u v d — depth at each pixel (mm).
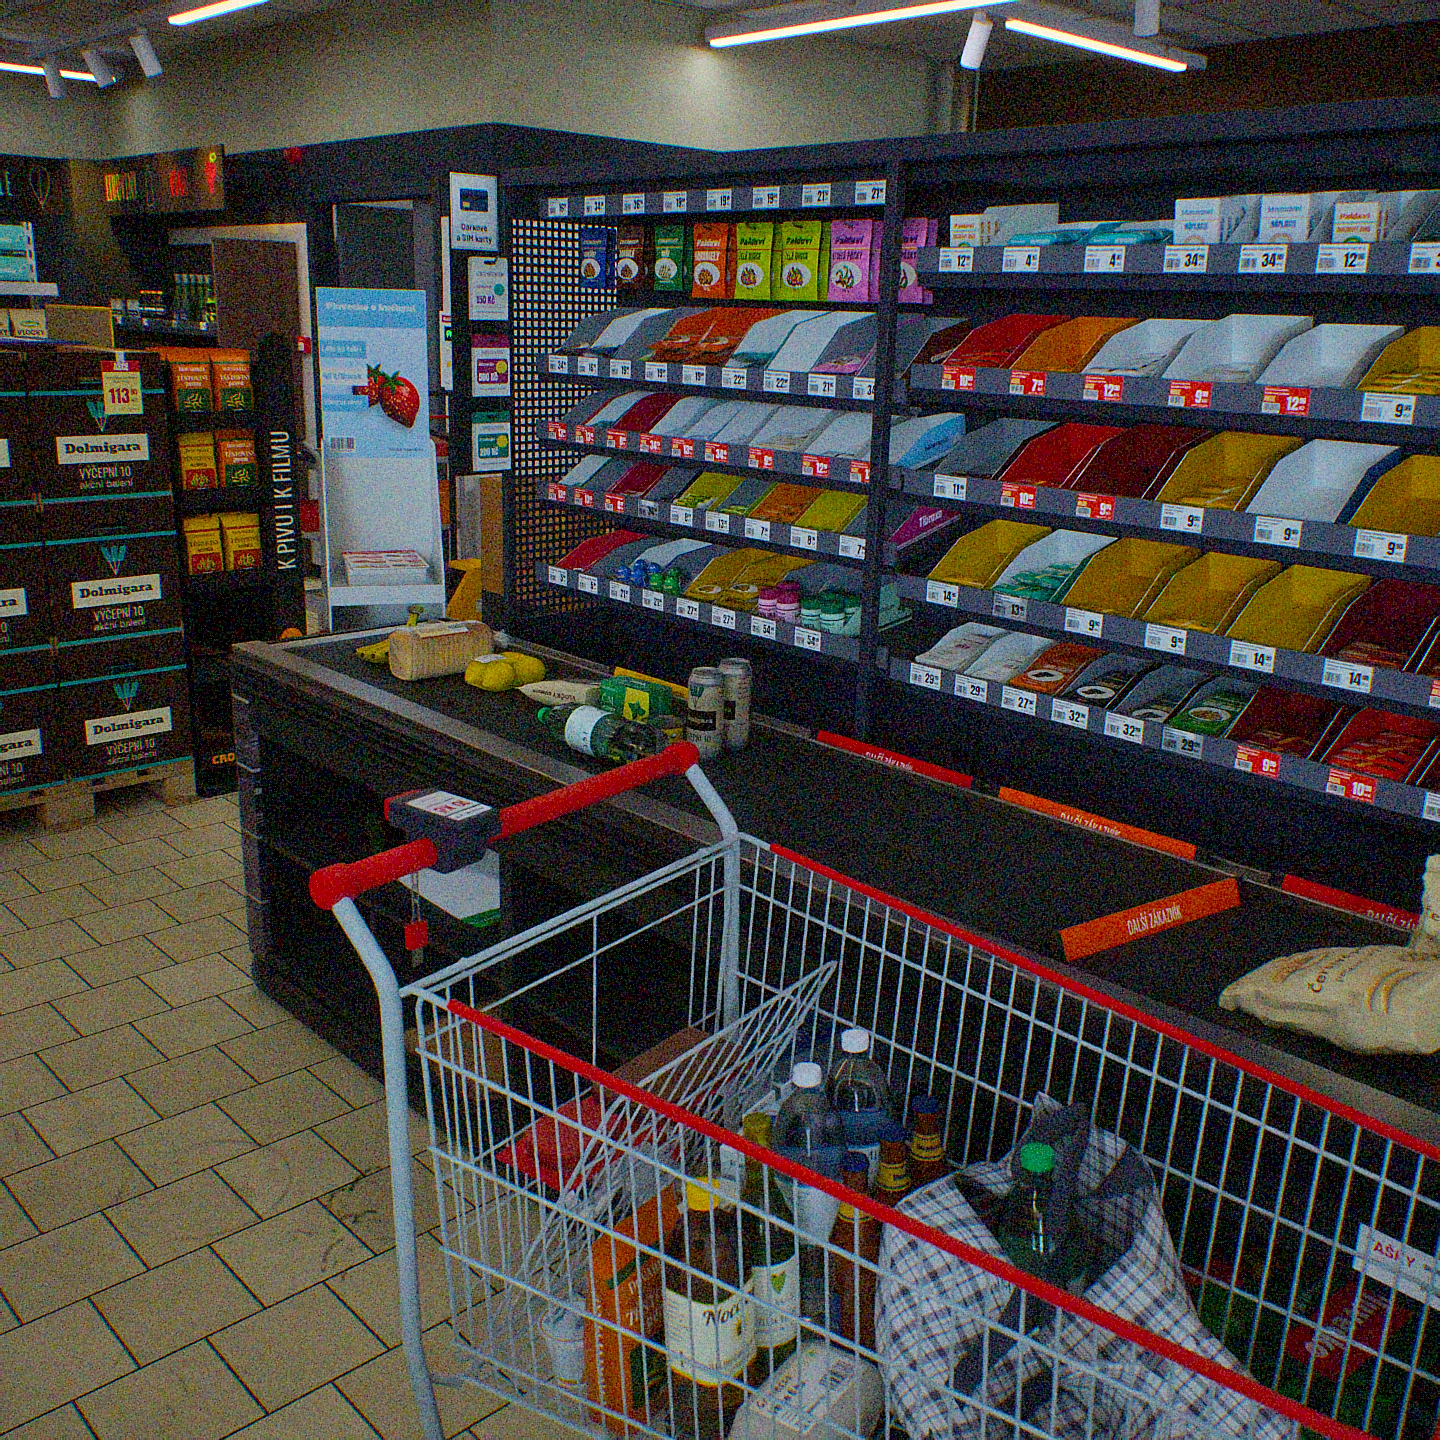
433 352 7270
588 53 6738
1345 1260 1479
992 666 2661
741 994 2616
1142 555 2552
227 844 4321
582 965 2711
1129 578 2571
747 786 2468
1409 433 1969
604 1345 1422
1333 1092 1502
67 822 4403
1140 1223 1423
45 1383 2177
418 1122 2894
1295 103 7341
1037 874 2117
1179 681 2543
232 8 6537
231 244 7697
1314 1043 1644
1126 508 2293
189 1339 2277
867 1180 1461
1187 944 1894
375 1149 2799
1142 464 2532
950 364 2517
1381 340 2112
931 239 2628
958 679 2597
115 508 4289
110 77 7749
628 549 3486
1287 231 2067
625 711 2807
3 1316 2316
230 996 3390
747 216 3149
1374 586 2221
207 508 4840
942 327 2778
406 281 8197
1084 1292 1356
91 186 8741
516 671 3056
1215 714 2321
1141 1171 1356
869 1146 1592
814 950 1965
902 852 2187
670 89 7112
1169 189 2424
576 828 2333
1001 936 1902
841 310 2998
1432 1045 1565
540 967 2638
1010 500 2454
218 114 8362
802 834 2250
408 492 3994
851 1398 1383
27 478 4099
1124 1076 1488
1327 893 2011
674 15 7029
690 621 3130
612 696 2823
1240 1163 1531
